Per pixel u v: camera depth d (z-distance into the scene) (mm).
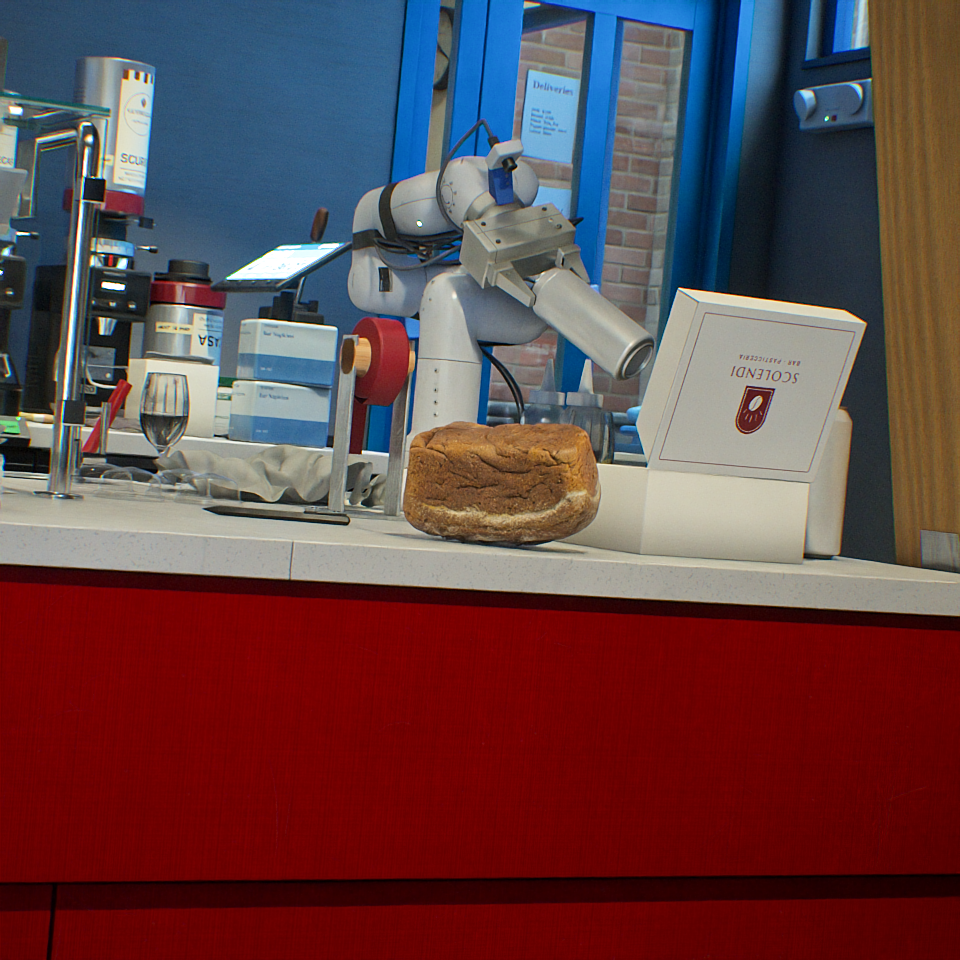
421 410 2912
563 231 2841
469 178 2879
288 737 1873
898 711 2152
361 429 2506
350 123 5241
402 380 2430
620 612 2009
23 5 4886
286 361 4394
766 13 5733
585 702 1998
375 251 3080
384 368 2415
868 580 2118
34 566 1770
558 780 1990
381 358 2412
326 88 5210
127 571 1804
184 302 4683
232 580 1844
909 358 2434
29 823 1779
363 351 2428
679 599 2027
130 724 1812
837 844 2129
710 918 2084
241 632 1850
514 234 2822
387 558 1896
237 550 1836
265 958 1888
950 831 2188
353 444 2503
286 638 1868
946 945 2208
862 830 2141
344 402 2439
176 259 4730
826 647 2111
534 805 1981
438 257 2939
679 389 2129
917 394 2428
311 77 5192
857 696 2130
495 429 2058
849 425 2422
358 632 1897
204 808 1843
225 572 1832
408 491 2058
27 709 1773
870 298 5405
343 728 1895
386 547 1895
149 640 1815
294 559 1858
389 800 1918
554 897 2009
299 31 5173
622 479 2183
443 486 2043
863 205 5454
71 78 4942
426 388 2908
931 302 2393
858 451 5403
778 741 2092
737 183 5717
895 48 2402
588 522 2045
